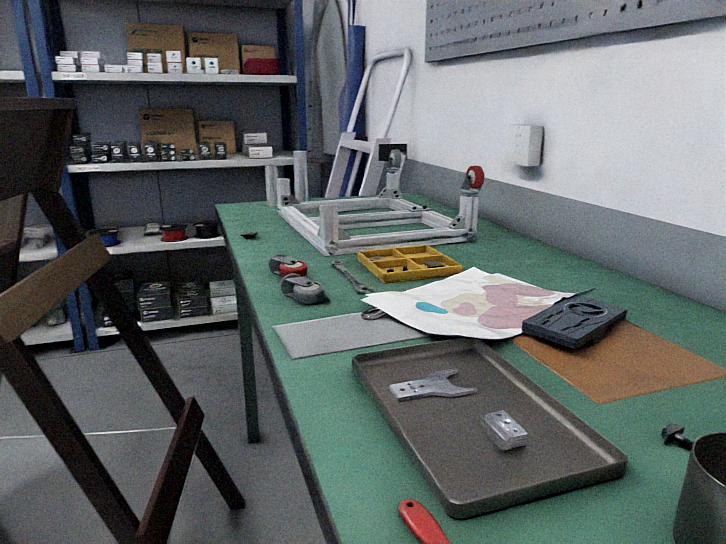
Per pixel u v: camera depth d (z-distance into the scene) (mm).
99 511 982
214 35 2632
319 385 590
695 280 847
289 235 1252
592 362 642
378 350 633
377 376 603
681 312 795
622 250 984
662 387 586
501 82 1297
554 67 1111
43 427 923
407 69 1746
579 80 1046
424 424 513
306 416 532
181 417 1361
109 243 2459
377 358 634
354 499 421
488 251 1119
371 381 592
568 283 922
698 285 842
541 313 724
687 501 359
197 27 2675
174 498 1144
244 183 2977
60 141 1152
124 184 2780
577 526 394
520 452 473
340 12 2452
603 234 1026
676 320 766
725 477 391
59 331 2508
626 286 907
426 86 1687
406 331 723
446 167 1612
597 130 1014
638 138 925
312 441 493
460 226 1180
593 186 1038
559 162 1125
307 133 2646
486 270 993
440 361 638
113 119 2675
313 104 2586
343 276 958
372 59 2059
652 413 537
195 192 2907
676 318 773
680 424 519
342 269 977
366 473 450
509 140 1220
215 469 1494
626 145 951
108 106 2651
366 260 1001
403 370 617
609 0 929
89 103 2621
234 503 1542
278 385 607
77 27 2513
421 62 1704
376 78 2098
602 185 1016
